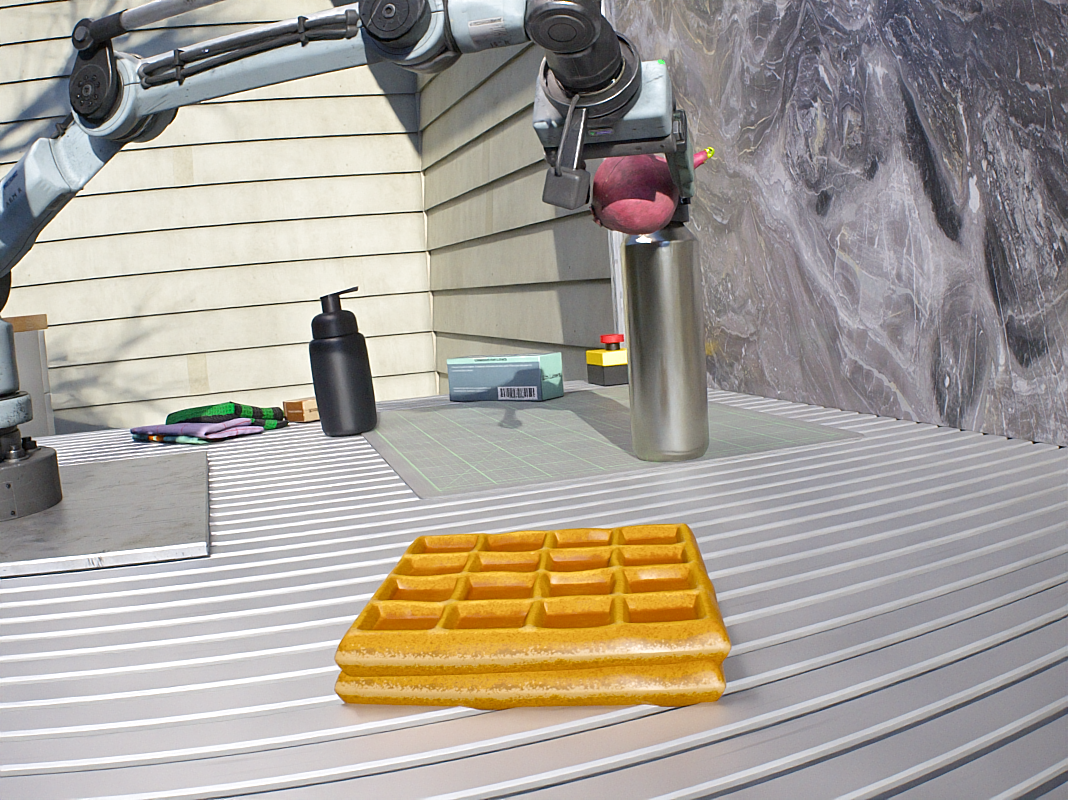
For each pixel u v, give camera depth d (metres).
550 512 0.697
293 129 3.268
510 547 0.515
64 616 0.504
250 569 0.590
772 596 0.474
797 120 1.093
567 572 0.446
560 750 0.330
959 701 0.332
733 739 0.325
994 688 0.339
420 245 3.453
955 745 0.293
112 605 0.520
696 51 1.296
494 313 2.748
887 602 0.445
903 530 0.570
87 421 3.116
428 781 0.312
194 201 3.182
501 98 2.493
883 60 0.926
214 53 0.604
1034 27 0.717
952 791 0.264
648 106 0.616
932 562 0.496
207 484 0.850
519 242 2.485
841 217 1.038
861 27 0.950
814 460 0.804
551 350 2.341
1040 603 0.410
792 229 1.134
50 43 2.957
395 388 3.472
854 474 0.735
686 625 0.364
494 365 1.372
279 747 0.349
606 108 0.601
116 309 3.117
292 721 0.364
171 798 0.303
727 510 0.661
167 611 0.509
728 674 0.384
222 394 3.273
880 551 0.529
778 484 0.734
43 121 2.979
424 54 0.564
